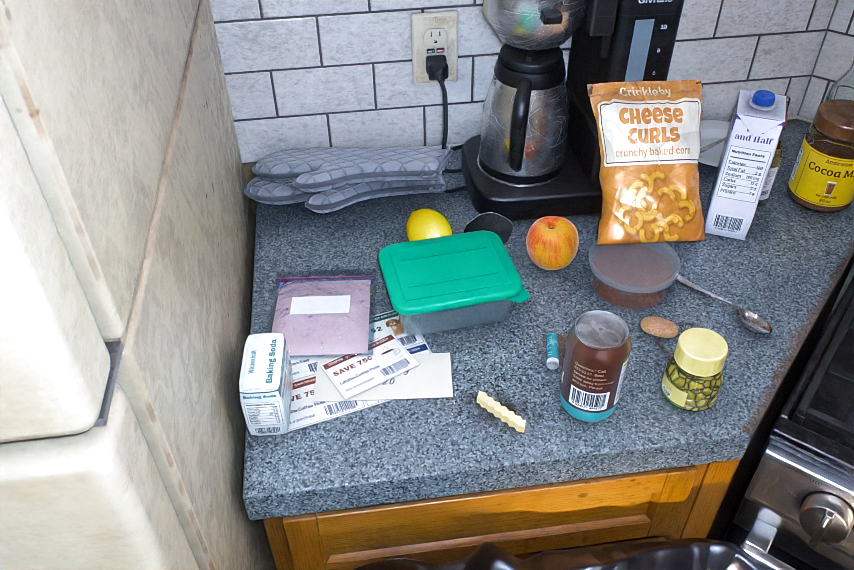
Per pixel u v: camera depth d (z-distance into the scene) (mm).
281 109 1209
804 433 877
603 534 968
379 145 1275
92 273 458
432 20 1140
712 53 1245
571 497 901
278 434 852
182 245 691
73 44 453
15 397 403
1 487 449
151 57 645
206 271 791
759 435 1131
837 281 1036
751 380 904
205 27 941
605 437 845
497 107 1072
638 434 848
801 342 948
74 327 410
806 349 1263
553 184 1127
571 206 1122
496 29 999
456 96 1234
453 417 869
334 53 1160
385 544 928
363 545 923
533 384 903
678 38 1220
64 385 404
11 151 353
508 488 884
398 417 870
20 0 381
